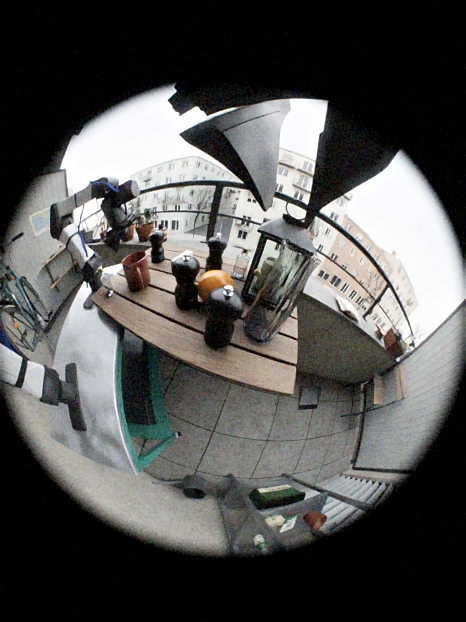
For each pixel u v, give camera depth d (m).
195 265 0.236
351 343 0.611
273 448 0.587
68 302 0.844
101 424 0.105
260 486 0.252
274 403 0.850
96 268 0.261
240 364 0.253
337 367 0.841
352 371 0.821
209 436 0.626
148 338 0.244
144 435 0.381
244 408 0.804
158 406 0.530
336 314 0.515
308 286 0.561
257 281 0.365
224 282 0.277
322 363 0.857
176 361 0.933
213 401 0.805
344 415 0.696
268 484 0.259
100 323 0.265
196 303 0.318
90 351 0.205
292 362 0.273
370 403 0.611
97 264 0.260
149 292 0.320
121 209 0.177
